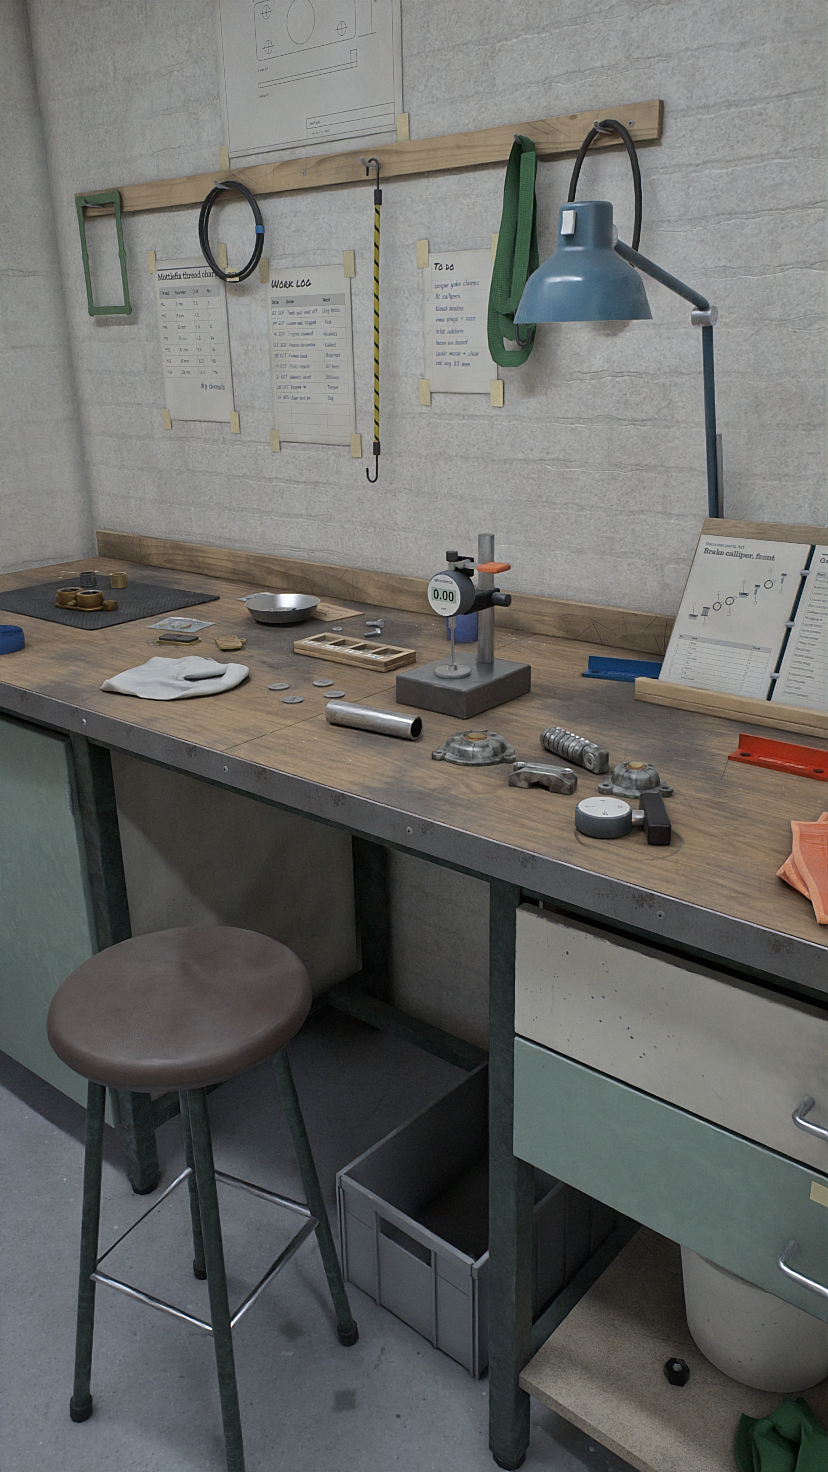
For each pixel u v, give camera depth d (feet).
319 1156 6.472
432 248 5.826
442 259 5.796
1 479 7.844
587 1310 4.796
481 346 5.786
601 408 5.447
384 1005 6.918
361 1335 5.324
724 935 3.105
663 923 3.228
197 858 6.174
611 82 4.988
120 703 5.002
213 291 6.940
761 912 3.094
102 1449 4.828
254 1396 5.040
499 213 5.519
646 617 5.527
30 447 7.963
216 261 6.853
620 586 5.649
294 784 4.142
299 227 6.366
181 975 4.494
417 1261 5.160
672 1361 4.504
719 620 4.787
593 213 3.774
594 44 4.992
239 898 6.495
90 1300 4.770
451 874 7.004
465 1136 6.194
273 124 6.275
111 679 5.308
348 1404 4.991
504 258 5.398
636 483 5.435
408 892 7.309
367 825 3.942
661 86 4.852
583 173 5.184
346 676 5.319
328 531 6.877
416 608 6.494
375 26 5.680
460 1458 4.746
